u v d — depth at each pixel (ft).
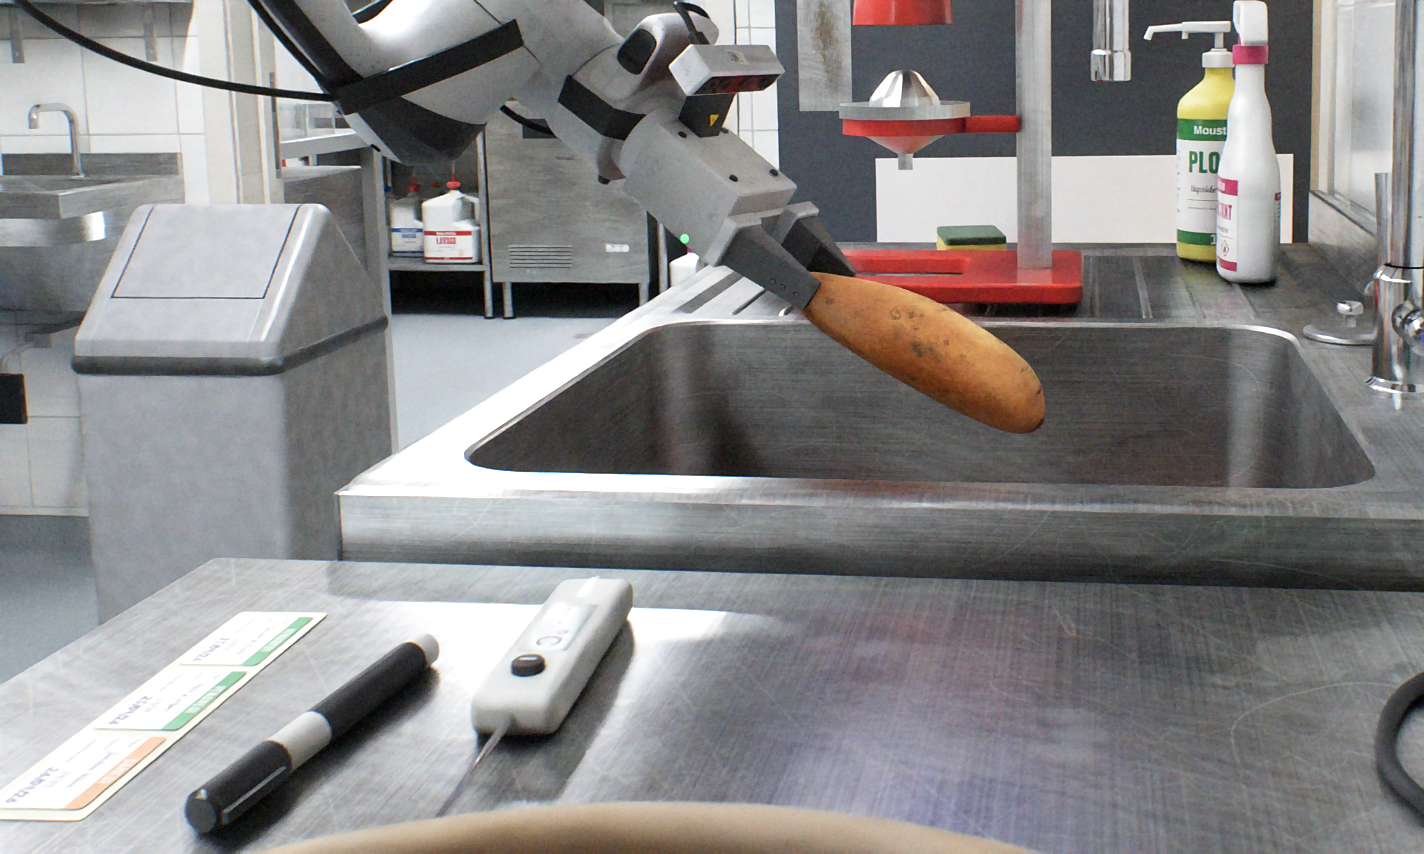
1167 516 2.262
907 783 1.622
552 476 2.480
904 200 7.610
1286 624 2.044
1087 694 1.835
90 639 2.052
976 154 8.558
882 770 1.652
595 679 1.899
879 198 7.614
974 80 8.508
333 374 7.817
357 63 2.820
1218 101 4.696
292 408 7.411
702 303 4.196
